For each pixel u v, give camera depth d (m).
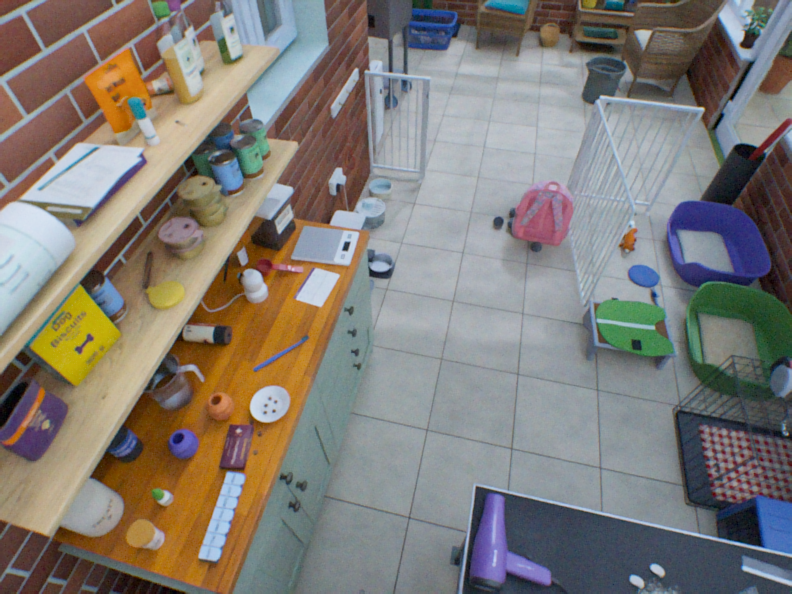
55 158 0.914
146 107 0.978
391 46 3.570
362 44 2.685
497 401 2.249
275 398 1.285
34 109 0.848
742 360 2.316
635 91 4.164
